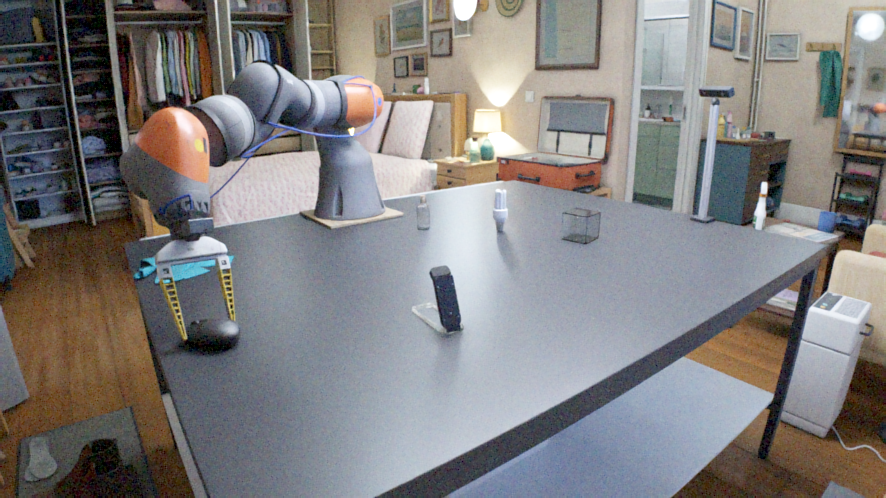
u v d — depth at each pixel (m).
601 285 1.057
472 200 1.897
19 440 1.623
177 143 0.821
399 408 0.657
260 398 0.679
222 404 0.664
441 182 4.249
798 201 4.369
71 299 2.930
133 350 2.317
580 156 3.453
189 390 0.695
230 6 5.256
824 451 1.520
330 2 5.906
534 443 0.666
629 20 3.083
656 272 1.125
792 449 1.550
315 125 1.420
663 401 1.497
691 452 1.267
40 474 1.454
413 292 1.041
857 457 1.470
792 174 4.366
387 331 0.873
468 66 4.295
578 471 1.228
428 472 0.543
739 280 1.064
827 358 1.533
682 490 1.426
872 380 1.892
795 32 4.058
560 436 1.364
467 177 3.979
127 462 1.555
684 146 4.011
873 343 1.632
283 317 0.932
